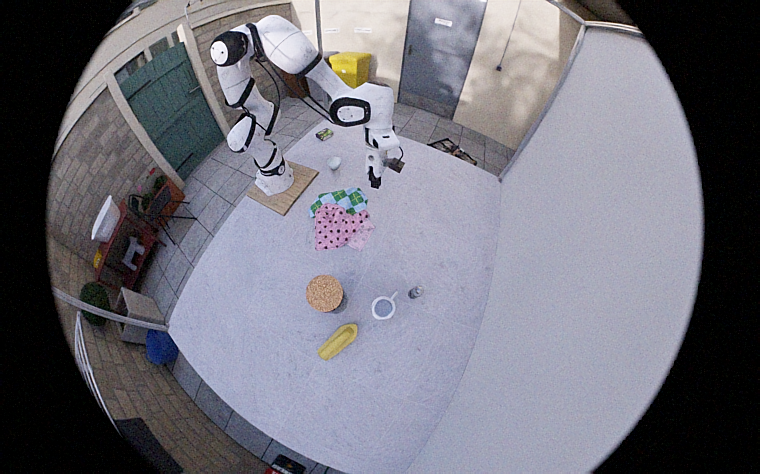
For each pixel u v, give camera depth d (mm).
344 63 2015
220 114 1919
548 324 280
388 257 712
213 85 1544
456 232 777
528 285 429
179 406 474
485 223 807
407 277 677
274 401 413
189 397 667
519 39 1108
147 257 1269
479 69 1770
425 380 492
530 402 186
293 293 624
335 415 416
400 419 416
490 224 806
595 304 172
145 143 985
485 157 2270
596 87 188
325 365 509
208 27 841
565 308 251
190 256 1380
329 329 573
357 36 1987
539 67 1248
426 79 2283
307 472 537
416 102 2697
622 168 151
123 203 811
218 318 535
